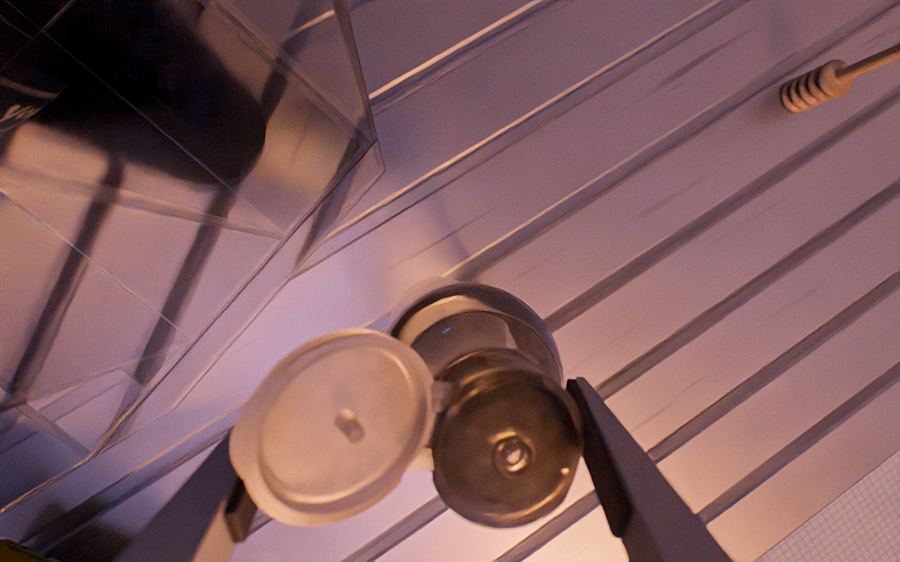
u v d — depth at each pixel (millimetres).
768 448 251
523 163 228
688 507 65
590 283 235
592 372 236
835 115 251
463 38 222
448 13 221
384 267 220
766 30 244
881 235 257
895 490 263
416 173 221
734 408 248
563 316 243
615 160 235
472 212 225
